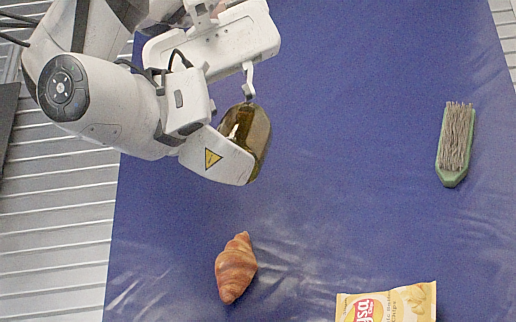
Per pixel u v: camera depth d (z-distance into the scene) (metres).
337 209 1.682
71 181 1.771
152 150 1.276
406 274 1.576
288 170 1.754
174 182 1.751
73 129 1.174
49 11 1.243
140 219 1.695
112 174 1.777
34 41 1.238
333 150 1.782
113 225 1.689
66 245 1.667
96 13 1.217
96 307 1.576
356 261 1.601
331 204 1.691
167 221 1.688
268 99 1.890
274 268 1.602
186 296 1.573
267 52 1.501
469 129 1.770
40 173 1.790
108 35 1.232
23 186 1.770
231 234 1.658
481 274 1.566
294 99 1.885
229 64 1.478
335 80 1.916
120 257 1.638
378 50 1.971
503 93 1.859
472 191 1.691
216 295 1.571
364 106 1.858
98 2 1.214
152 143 1.264
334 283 1.573
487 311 1.516
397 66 1.933
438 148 1.743
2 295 1.601
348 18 2.050
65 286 1.604
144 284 1.595
